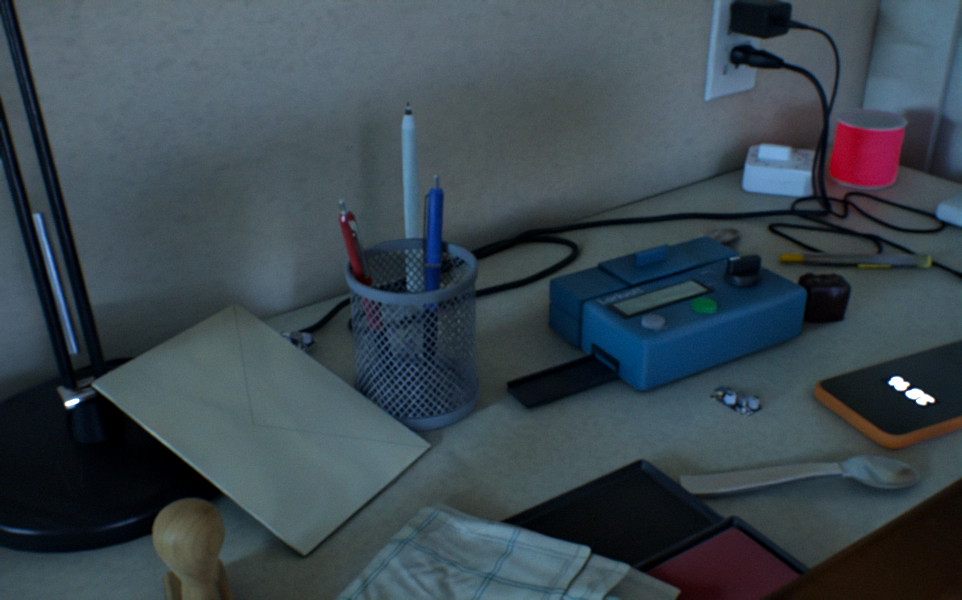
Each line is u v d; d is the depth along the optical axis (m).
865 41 1.109
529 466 0.606
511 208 0.887
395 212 0.813
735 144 1.041
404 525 0.560
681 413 0.655
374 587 0.499
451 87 0.799
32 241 0.554
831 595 0.181
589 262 0.856
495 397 0.673
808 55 1.058
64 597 0.512
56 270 0.575
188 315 0.735
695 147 1.005
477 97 0.818
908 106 1.105
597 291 0.713
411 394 0.626
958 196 0.933
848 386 0.664
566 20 0.844
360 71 0.745
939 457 0.611
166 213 0.695
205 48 0.668
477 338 0.743
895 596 0.179
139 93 0.653
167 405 0.586
